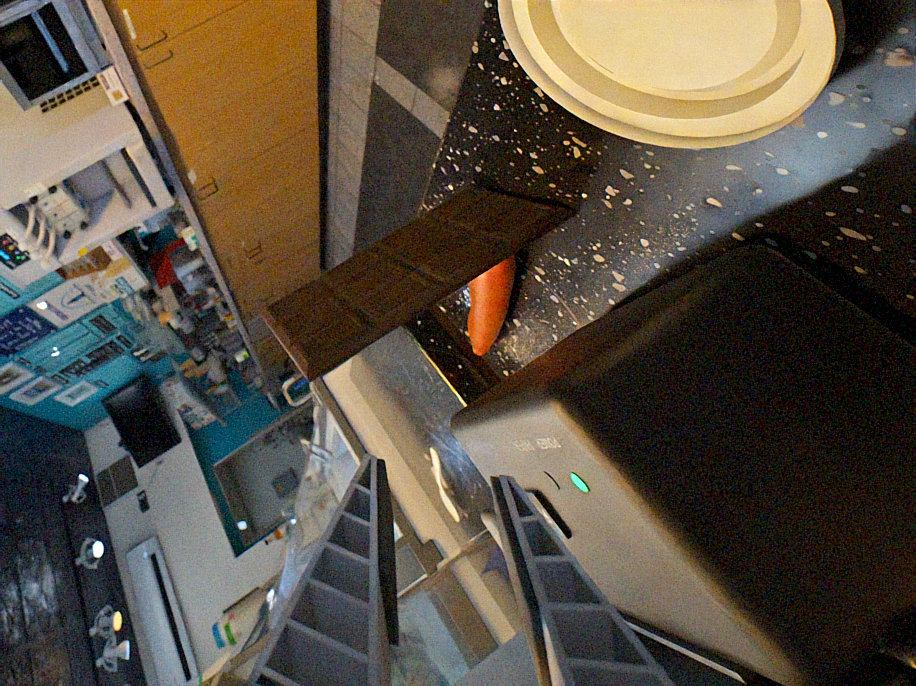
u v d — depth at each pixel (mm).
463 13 1287
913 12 120
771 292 157
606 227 237
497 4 234
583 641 86
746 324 154
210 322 4313
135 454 5346
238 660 694
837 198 150
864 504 126
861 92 135
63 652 3481
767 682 131
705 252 197
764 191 168
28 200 1832
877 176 140
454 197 313
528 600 90
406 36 1561
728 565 125
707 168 181
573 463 157
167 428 5397
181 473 5303
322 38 2077
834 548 123
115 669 3679
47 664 3267
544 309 314
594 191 234
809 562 122
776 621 118
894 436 132
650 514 135
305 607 96
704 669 150
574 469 158
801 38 140
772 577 122
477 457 237
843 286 160
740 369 147
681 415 144
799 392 142
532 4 207
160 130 1876
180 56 1670
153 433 5371
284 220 2924
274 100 2083
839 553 122
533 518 105
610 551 161
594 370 155
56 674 3302
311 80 2109
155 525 5065
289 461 12086
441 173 349
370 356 665
